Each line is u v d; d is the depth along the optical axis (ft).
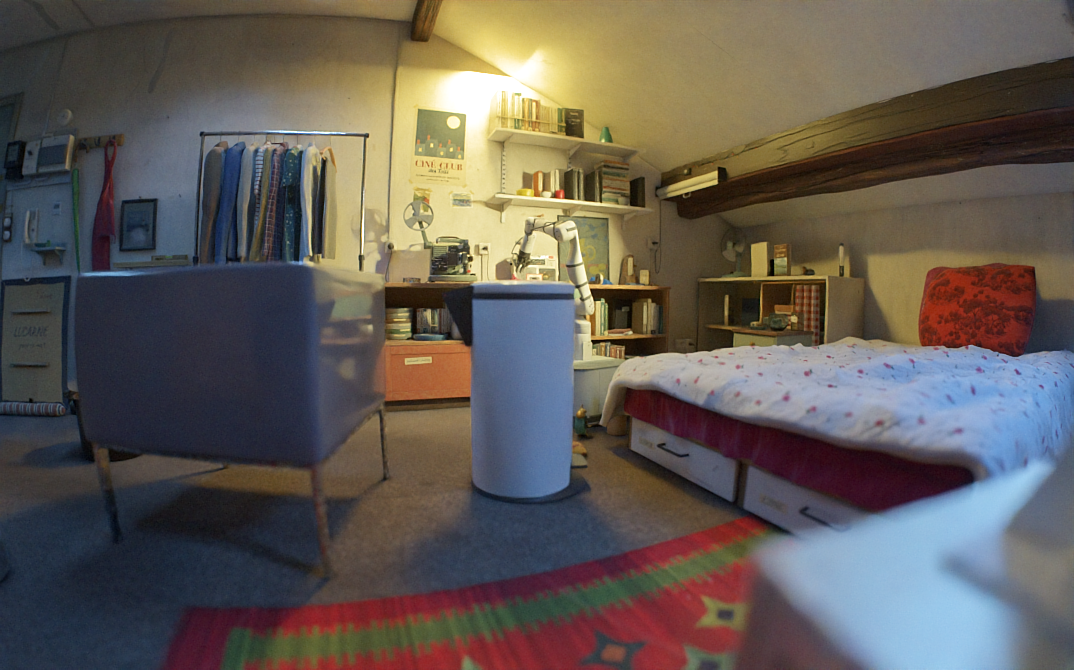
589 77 8.920
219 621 2.422
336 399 3.443
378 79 8.992
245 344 2.932
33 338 6.517
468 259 9.083
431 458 6.070
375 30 8.858
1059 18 2.423
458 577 3.344
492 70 9.832
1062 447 0.625
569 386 4.992
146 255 7.608
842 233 9.267
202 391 2.929
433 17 8.253
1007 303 5.002
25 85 5.946
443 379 8.721
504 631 2.701
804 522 3.586
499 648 2.532
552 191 10.011
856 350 5.719
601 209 10.585
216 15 7.564
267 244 7.174
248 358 2.939
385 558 3.553
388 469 5.331
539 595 3.115
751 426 4.228
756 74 6.762
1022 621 0.472
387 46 8.985
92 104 6.788
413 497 4.812
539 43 8.436
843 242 9.260
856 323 8.720
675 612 2.837
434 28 9.103
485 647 2.537
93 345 2.844
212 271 2.921
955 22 3.717
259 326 2.938
